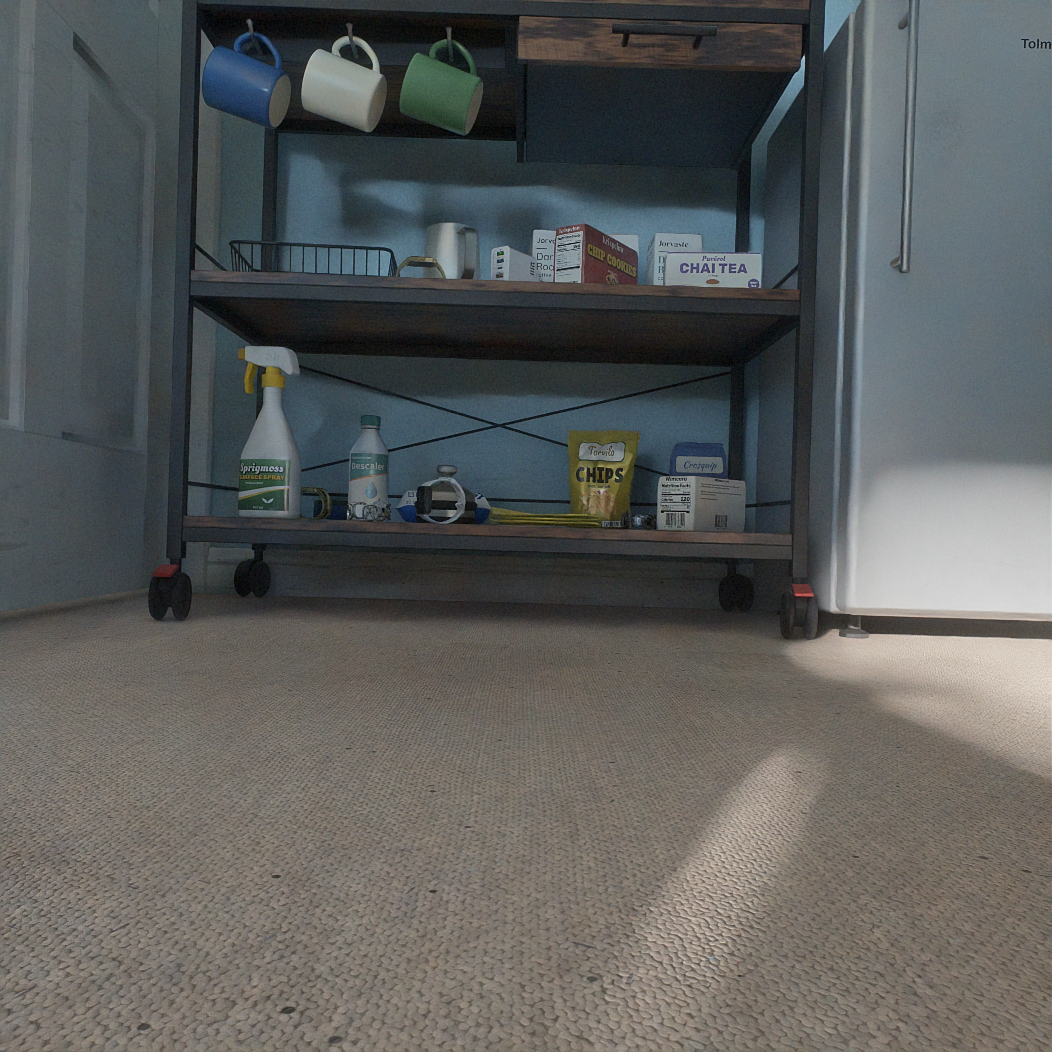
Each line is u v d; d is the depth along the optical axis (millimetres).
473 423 1724
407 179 1726
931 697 834
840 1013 278
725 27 1273
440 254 1409
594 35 1272
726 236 1727
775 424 1568
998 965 313
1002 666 1055
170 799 465
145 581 1609
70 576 1342
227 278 1272
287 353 1381
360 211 1725
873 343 1201
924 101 1203
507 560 1718
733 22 1277
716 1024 269
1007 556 1201
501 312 1400
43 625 1158
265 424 1382
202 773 514
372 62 1318
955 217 1203
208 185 1709
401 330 1554
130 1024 260
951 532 1201
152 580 1233
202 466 1706
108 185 1434
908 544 1201
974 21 1204
